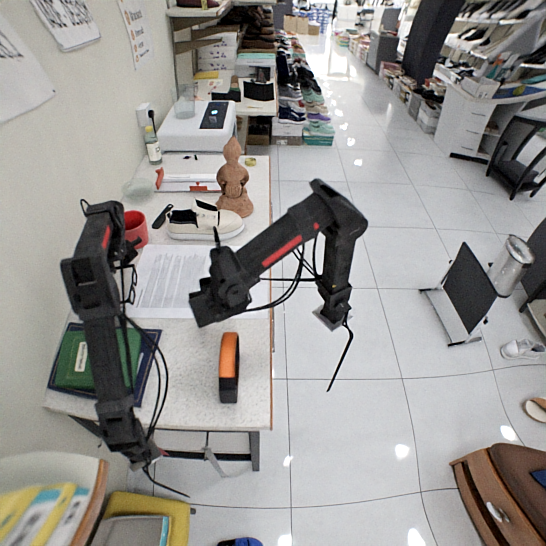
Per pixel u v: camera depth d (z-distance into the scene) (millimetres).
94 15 920
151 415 727
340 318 889
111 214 747
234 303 612
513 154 2963
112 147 1151
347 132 3452
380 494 1261
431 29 3943
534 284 1948
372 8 9247
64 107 772
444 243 2330
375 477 1320
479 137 2943
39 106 682
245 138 2404
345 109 3890
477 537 1177
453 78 5721
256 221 1190
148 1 1312
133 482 1249
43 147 706
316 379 1630
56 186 804
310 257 2194
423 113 3539
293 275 2082
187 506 996
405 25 8682
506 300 1991
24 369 658
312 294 1984
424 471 1317
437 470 1313
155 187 1295
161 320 897
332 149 3185
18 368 637
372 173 2917
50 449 732
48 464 526
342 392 1588
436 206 2627
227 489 1284
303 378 1630
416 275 2113
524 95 2648
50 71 723
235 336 720
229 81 2229
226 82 2213
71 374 749
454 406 1532
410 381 1631
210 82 2211
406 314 1906
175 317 903
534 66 4542
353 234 604
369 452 1400
